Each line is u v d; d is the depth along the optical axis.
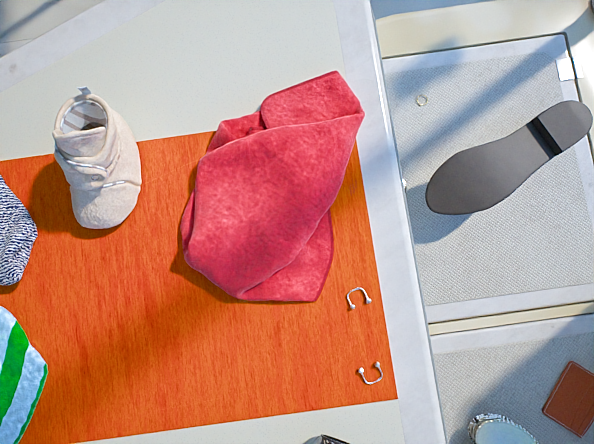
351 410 0.463
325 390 0.464
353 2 0.520
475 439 0.679
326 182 0.471
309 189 0.468
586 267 0.740
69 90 0.513
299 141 0.470
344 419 0.462
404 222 0.488
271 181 0.473
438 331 0.733
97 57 0.518
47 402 0.469
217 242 0.458
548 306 0.739
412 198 0.761
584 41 0.789
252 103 0.507
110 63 0.516
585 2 0.798
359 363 0.467
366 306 0.474
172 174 0.496
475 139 0.771
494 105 0.778
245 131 0.496
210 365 0.470
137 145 0.501
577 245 0.745
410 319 0.474
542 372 0.721
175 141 0.501
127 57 0.517
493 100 0.779
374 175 0.494
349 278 0.478
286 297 0.467
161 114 0.507
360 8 0.519
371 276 0.478
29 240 0.475
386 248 0.483
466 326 0.733
